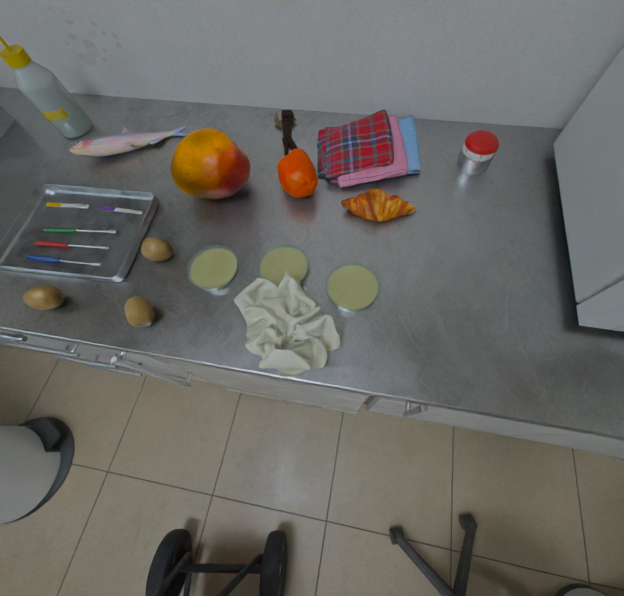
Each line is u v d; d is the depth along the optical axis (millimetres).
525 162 636
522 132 670
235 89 723
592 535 1112
